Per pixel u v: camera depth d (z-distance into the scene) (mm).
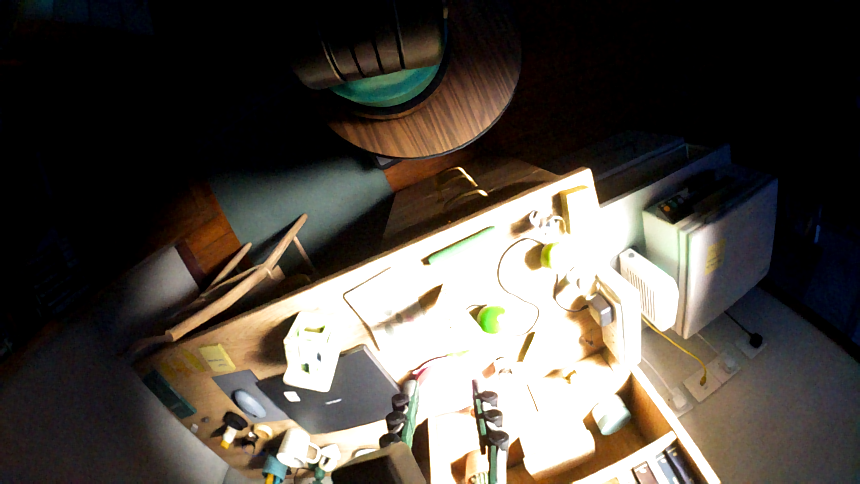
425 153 467
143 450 562
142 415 641
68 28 333
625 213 678
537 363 598
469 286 542
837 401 202
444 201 779
